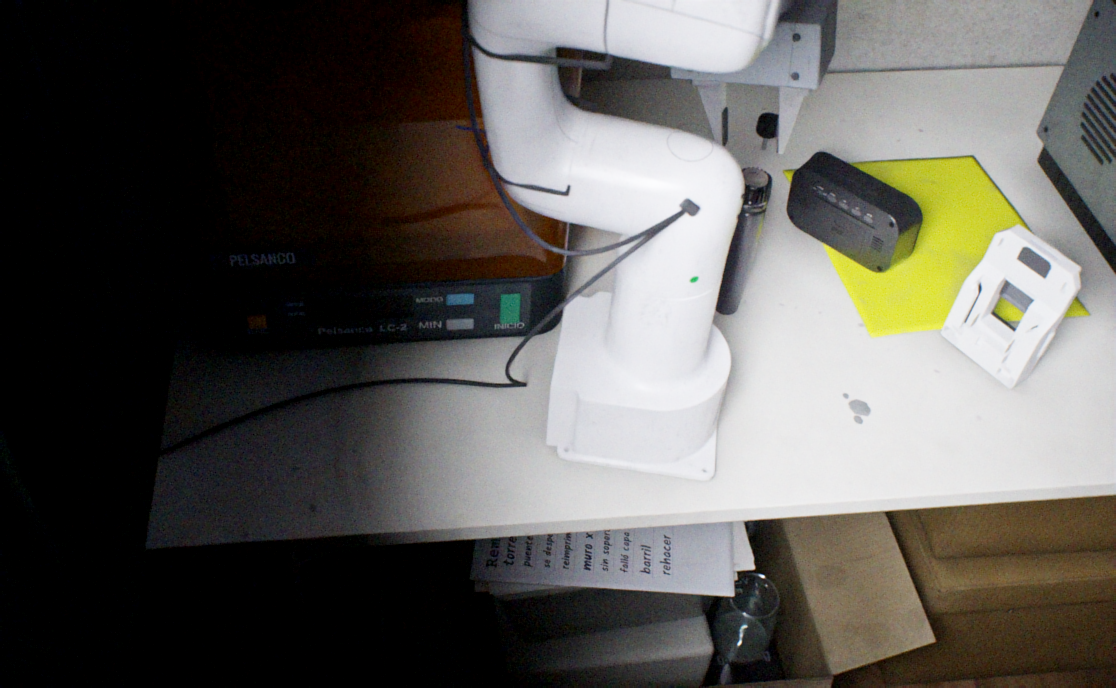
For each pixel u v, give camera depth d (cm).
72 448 164.6
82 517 156.2
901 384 99.6
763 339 103.0
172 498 88.8
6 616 145.2
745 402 97.6
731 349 102.0
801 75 84.4
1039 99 132.2
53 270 150.3
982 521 134.5
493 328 100.2
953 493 91.4
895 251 105.9
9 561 150.9
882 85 133.3
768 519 152.8
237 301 94.7
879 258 107.5
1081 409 98.1
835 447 94.3
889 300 107.0
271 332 97.7
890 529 139.7
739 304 106.2
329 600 163.3
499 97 68.8
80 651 130.4
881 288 108.1
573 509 89.1
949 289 108.1
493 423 95.1
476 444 93.5
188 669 155.1
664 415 87.3
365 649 158.0
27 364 162.2
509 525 88.1
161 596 163.0
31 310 154.9
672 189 75.7
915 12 135.5
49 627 144.3
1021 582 138.1
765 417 96.4
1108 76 107.4
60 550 152.4
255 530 86.9
